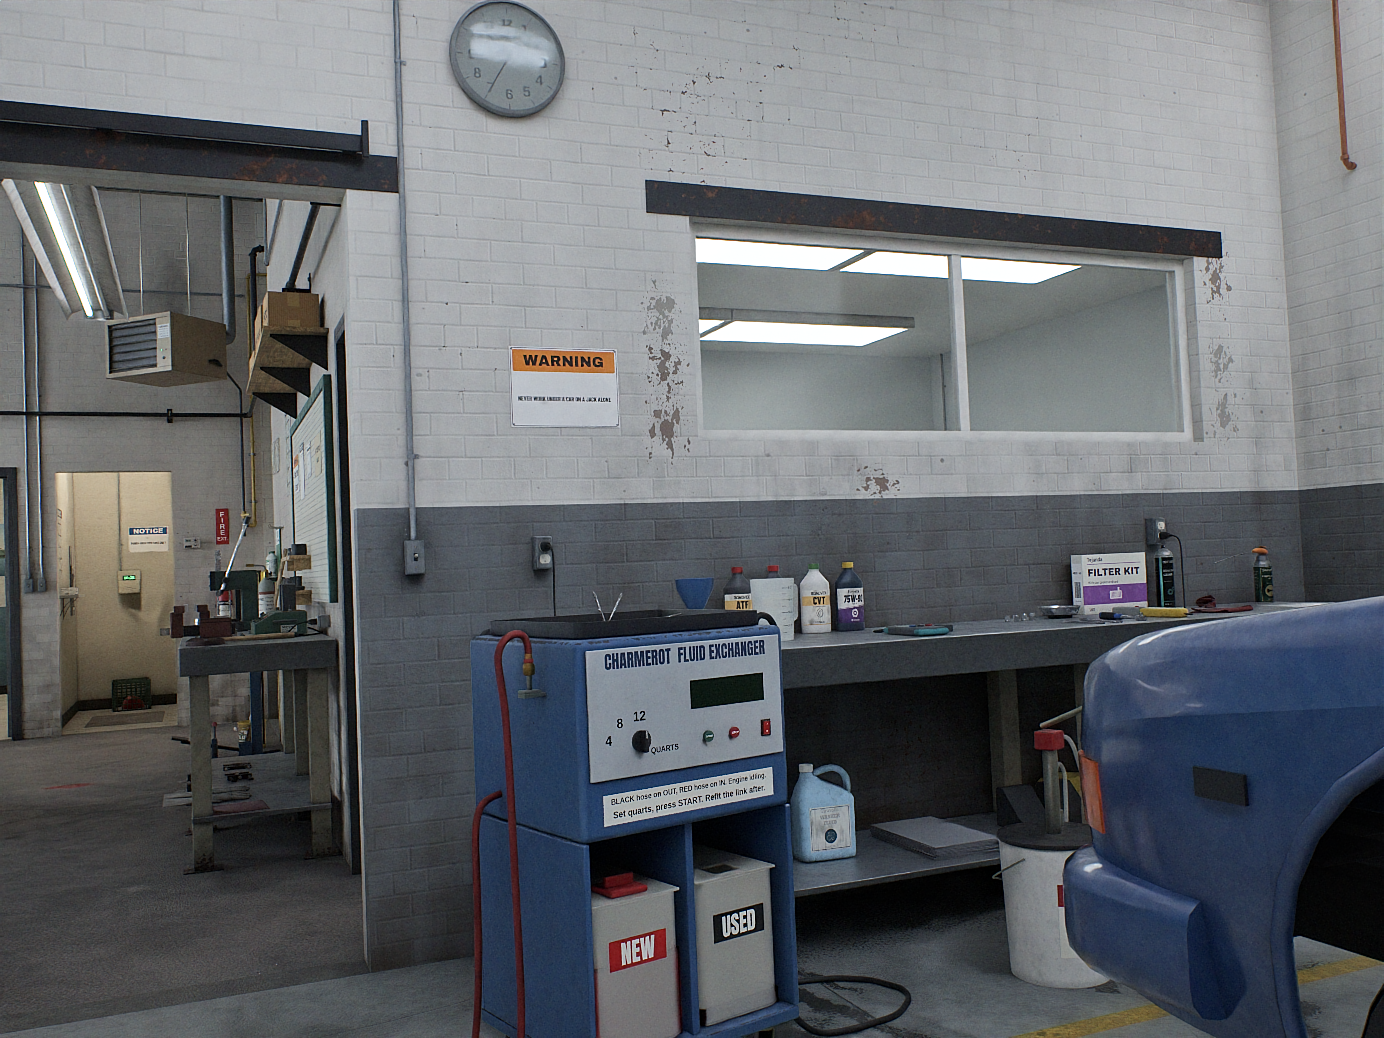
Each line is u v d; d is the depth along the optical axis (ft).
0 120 10.586
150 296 32.428
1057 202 15.046
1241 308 16.152
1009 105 14.837
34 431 31.200
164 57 11.130
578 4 12.726
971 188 14.553
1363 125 15.346
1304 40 16.121
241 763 19.971
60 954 12.414
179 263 32.749
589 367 12.558
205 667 15.691
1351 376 15.590
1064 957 10.265
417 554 11.600
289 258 22.518
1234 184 16.218
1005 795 13.172
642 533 12.699
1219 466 15.857
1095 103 15.363
